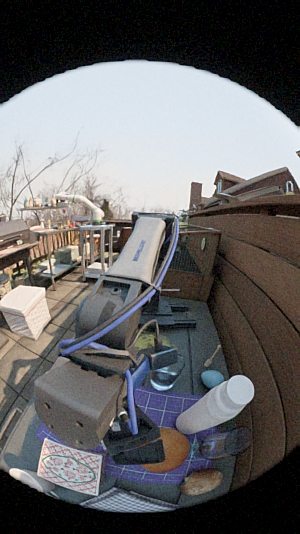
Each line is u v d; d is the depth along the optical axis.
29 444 0.108
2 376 0.654
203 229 0.949
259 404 0.211
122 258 0.188
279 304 0.285
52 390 0.069
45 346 1.092
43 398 0.066
